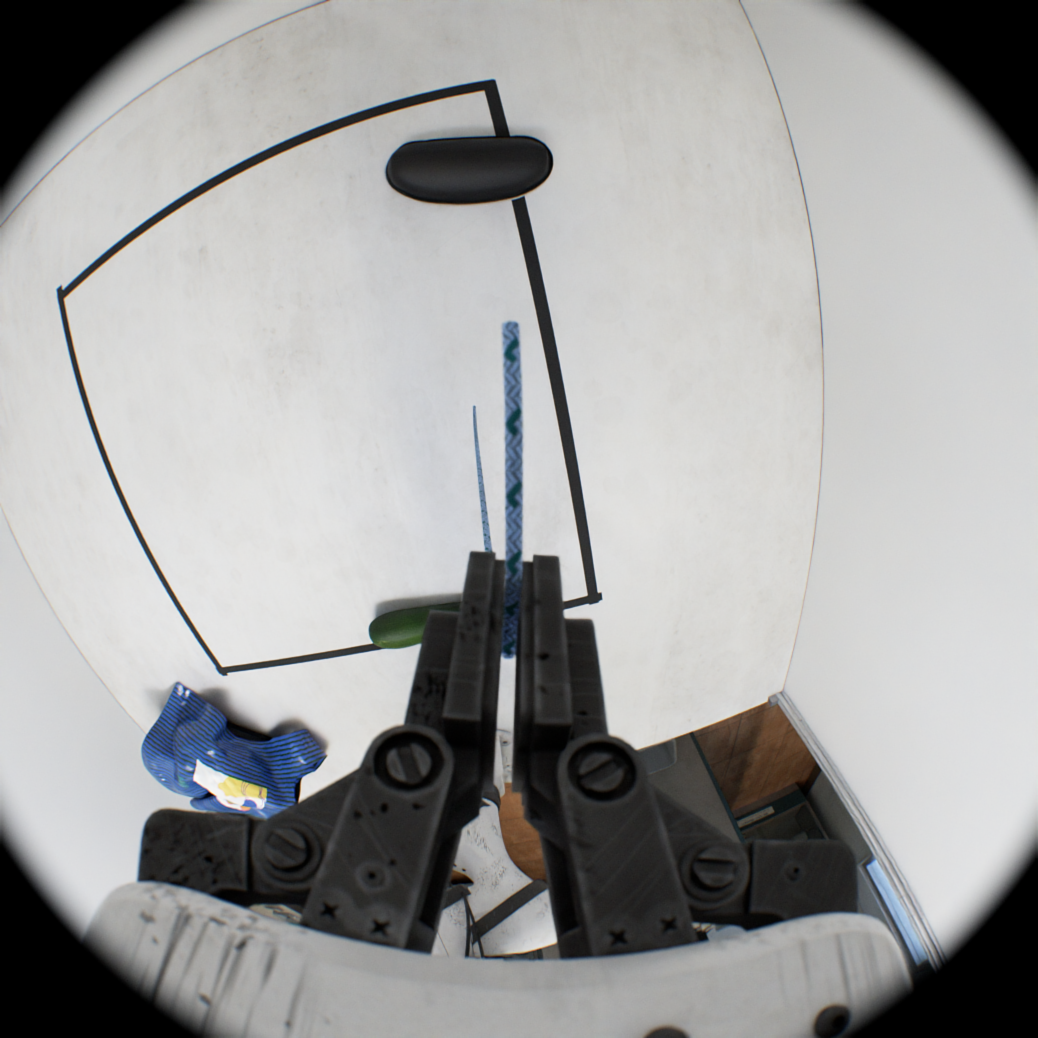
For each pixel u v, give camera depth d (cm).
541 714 5.7
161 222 32.2
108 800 47.1
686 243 42.6
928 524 37.6
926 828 33.8
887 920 135.6
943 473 33.9
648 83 33.0
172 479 46.1
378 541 53.8
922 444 36.4
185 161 29.4
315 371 44.1
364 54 28.0
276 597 55.4
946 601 35.5
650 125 35.8
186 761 50.6
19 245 24.7
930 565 38.0
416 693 6.7
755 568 64.0
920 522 39.0
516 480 7.4
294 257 38.2
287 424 46.0
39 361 34.1
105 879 34.8
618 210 40.5
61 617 51.6
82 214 27.5
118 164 26.2
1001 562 26.5
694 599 64.7
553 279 43.3
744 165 38.3
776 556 63.6
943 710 35.1
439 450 50.0
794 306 46.8
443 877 5.4
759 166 38.3
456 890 43.6
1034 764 18.0
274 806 56.1
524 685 6.2
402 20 26.2
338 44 26.6
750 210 41.0
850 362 45.1
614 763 5.4
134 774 57.6
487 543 18.0
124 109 22.0
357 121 32.3
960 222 20.2
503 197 35.4
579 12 27.6
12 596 40.5
